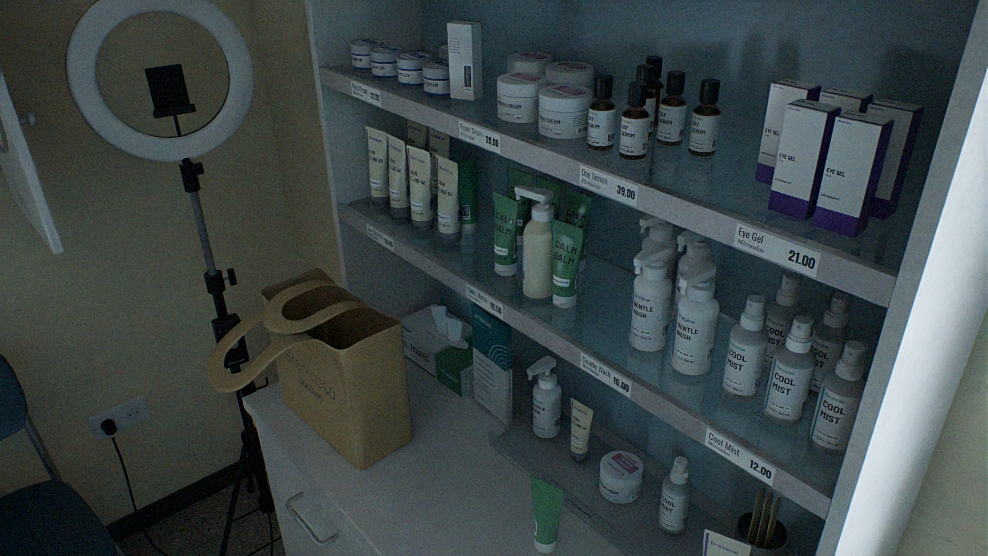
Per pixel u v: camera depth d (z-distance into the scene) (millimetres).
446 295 1608
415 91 1387
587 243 1202
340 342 1388
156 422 2201
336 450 1289
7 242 1764
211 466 2389
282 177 2161
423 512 1165
